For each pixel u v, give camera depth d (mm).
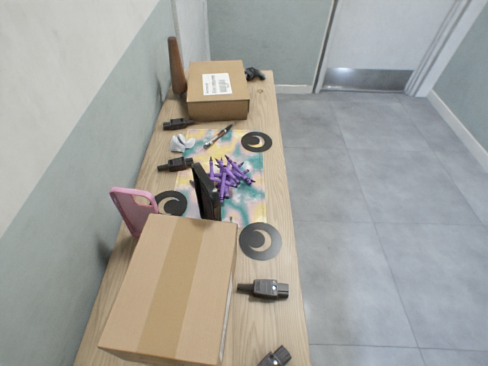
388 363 1064
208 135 753
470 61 1895
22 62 315
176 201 603
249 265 510
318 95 2316
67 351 414
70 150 410
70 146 409
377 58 2139
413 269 1314
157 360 349
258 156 700
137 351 323
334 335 1126
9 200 302
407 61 2151
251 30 1954
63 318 402
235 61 896
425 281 1277
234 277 495
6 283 301
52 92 367
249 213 585
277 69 2175
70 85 406
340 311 1188
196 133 759
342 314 1180
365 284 1266
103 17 497
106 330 337
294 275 498
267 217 580
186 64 1176
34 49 333
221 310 354
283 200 610
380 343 1109
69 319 417
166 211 586
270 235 550
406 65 2176
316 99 2275
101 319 447
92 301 483
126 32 598
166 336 334
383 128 2030
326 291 1244
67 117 401
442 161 1805
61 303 397
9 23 298
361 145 1901
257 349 421
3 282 297
